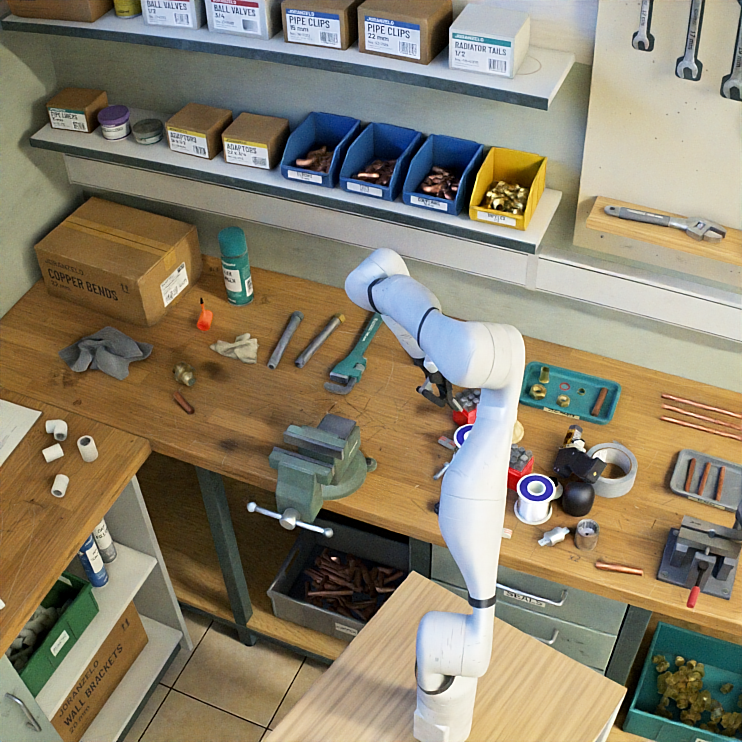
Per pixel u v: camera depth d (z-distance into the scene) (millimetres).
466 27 1682
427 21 1697
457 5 1820
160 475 3009
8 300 2451
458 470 1354
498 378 1340
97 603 2293
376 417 2145
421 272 2326
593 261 2079
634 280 2040
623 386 2185
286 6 1788
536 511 1899
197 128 2098
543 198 1992
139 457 2100
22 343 2360
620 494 1956
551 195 1999
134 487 2192
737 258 1784
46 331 2388
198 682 2644
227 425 2143
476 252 2165
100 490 2020
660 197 1887
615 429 2094
